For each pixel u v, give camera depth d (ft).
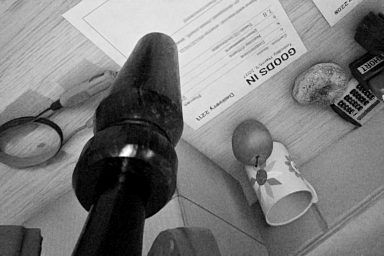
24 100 1.359
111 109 0.405
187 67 1.557
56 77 1.359
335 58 1.893
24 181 1.555
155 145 0.356
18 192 1.573
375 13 1.747
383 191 2.018
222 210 1.641
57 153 1.543
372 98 2.117
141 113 0.397
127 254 0.276
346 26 1.799
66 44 1.307
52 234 1.545
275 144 2.020
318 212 2.126
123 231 0.291
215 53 1.575
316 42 1.779
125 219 0.301
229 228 1.582
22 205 1.620
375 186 2.056
